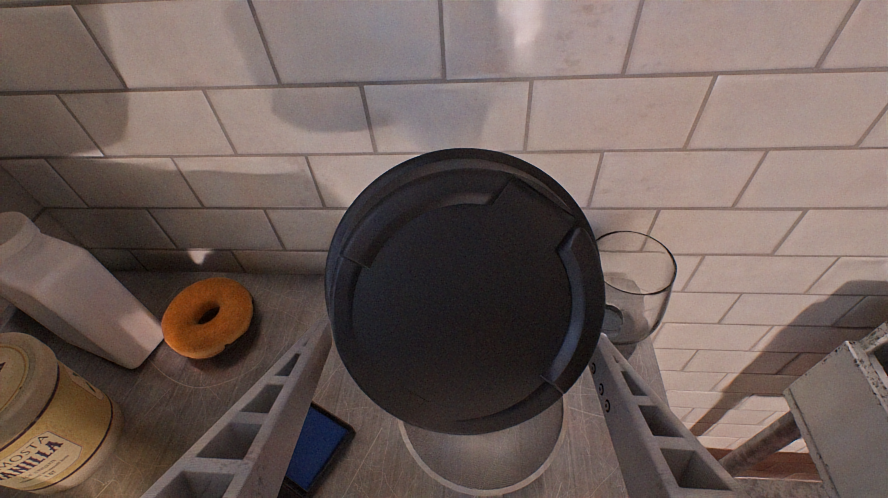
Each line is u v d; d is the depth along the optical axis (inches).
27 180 20.42
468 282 4.96
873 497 19.25
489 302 5.02
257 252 23.33
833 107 14.96
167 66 15.57
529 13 13.38
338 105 16.28
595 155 17.13
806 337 25.61
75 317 16.91
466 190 4.68
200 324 19.75
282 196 20.02
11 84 16.58
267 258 23.63
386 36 14.21
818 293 22.48
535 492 15.79
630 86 14.90
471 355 5.11
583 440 16.83
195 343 19.11
